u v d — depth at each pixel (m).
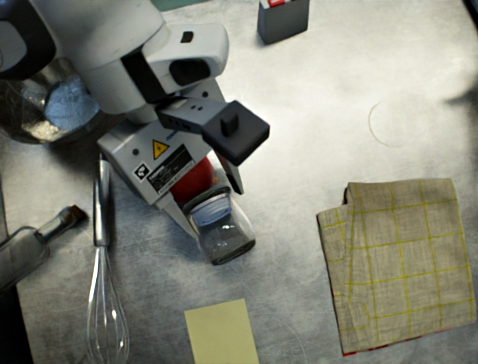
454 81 0.590
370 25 0.609
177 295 0.507
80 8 0.272
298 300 0.509
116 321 0.497
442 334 0.500
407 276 0.503
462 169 0.556
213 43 0.323
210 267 0.517
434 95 0.583
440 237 0.516
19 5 0.270
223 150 0.279
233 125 0.272
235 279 0.514
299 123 0.566
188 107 0.323
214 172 0.546
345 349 0.491
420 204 0.525
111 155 0.355
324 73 0.586
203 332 0.495
